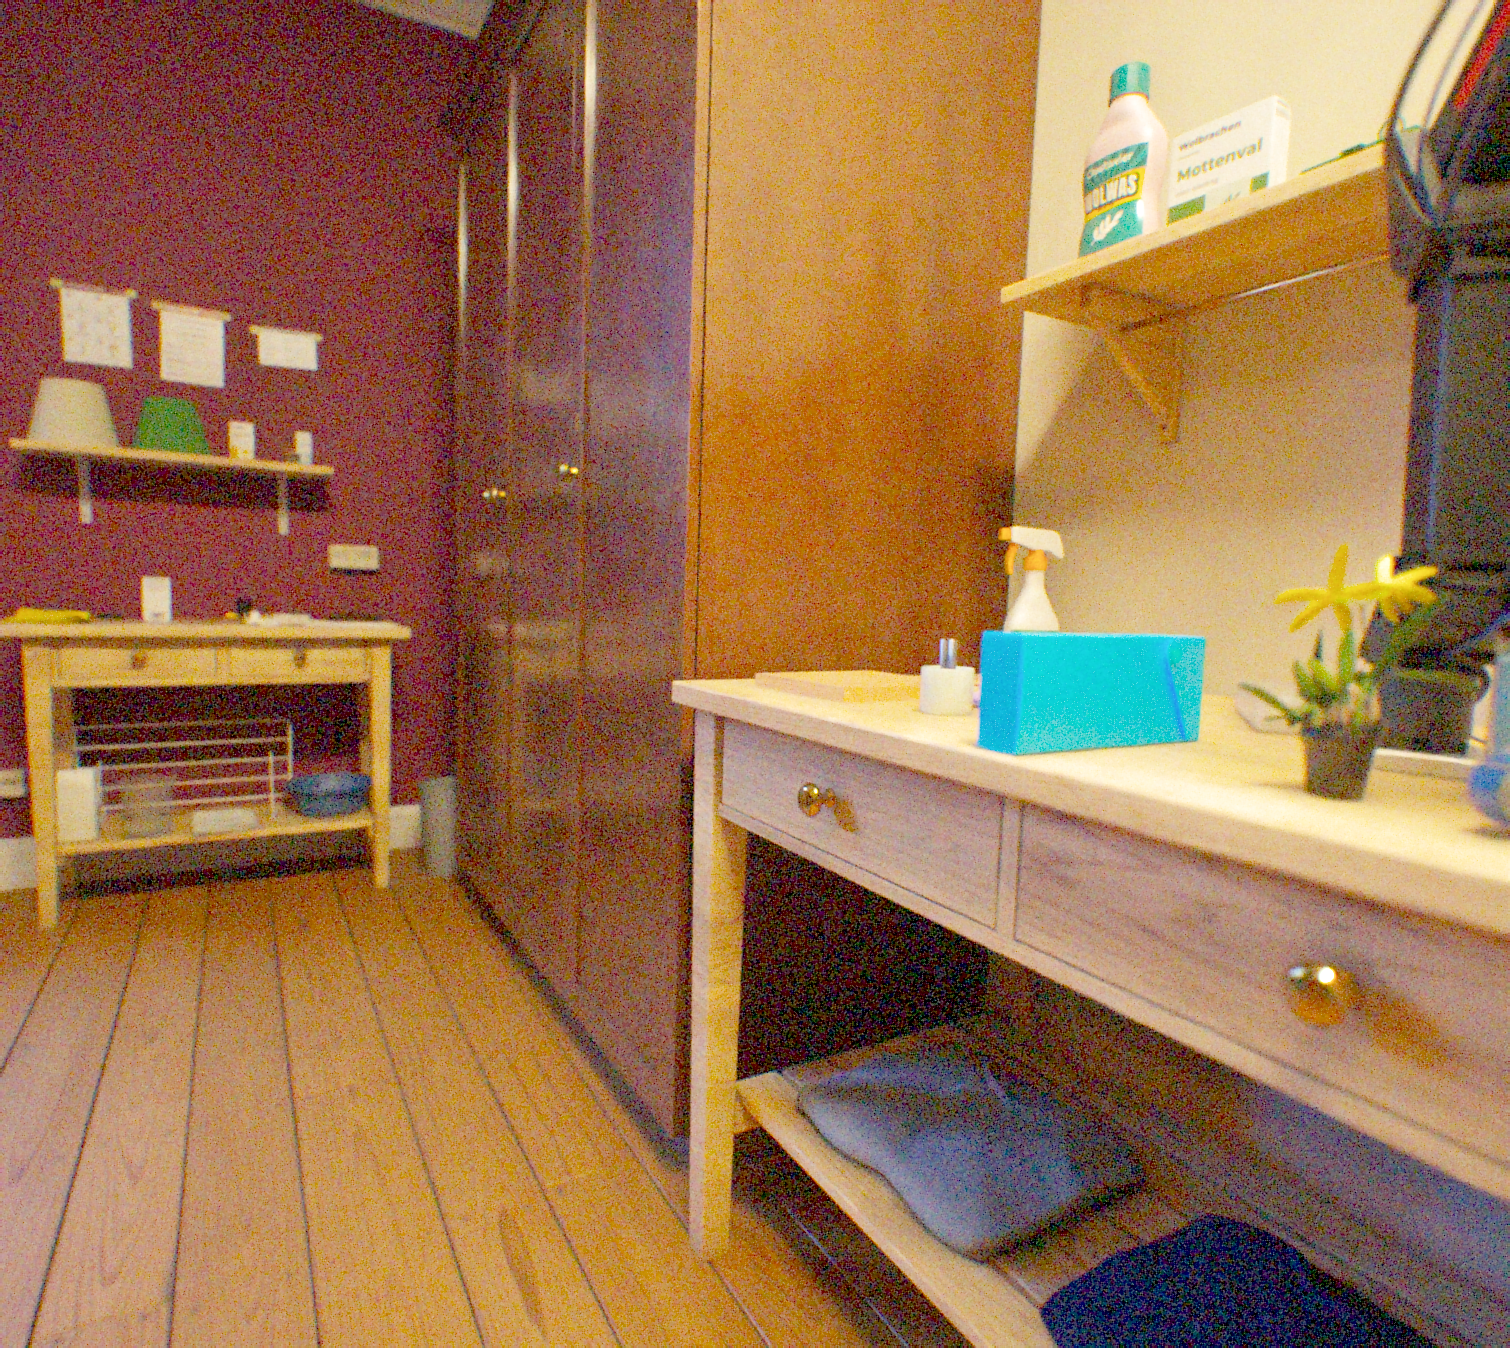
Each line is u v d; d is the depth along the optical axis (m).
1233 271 1.081
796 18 1.223
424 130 2.812
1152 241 1.024
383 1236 1.202
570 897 1.679
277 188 2.633
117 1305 1.075
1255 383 1.148
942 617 1.453
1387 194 0.671
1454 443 0.615
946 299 1.396
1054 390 1.429
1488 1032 0.425
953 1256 0.901
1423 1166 0.999
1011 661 0.659
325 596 2.798
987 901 0.710
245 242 2.607
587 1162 1.371
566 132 1.614
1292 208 0.908
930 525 1.423
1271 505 1.133
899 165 1.329
